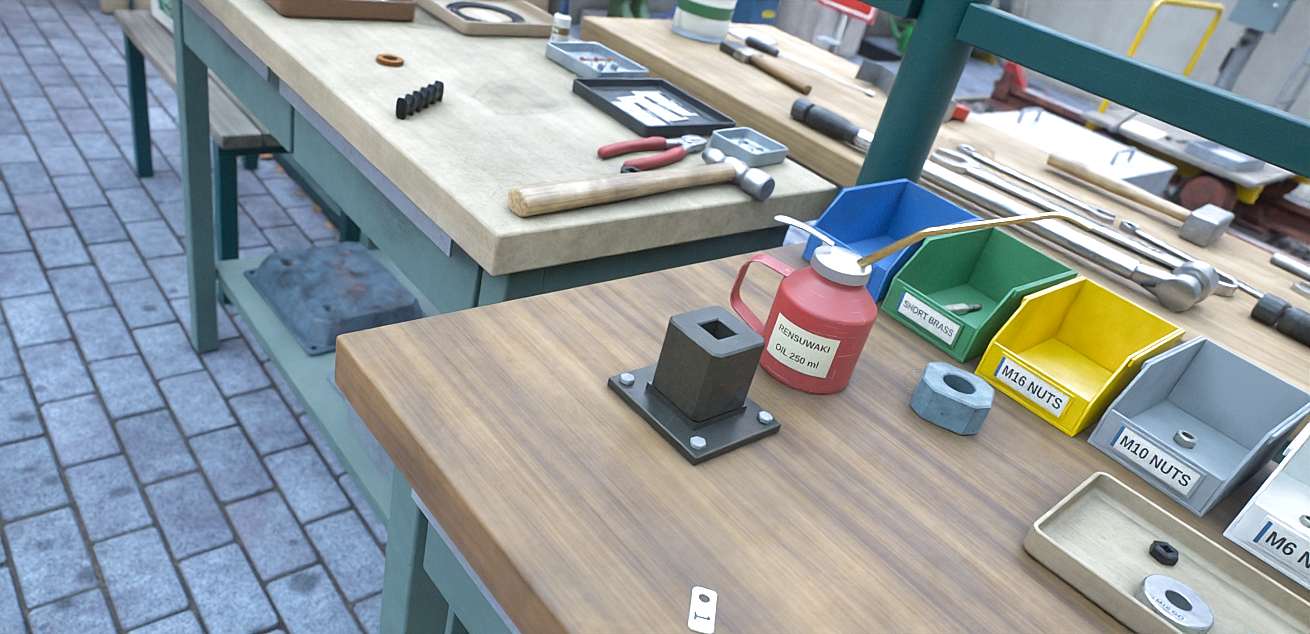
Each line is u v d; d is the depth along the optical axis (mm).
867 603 521
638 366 683
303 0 1174
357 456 1455
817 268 676
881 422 692
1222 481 660
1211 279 1039
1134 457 705
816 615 504
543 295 742
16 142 2512
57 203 2282
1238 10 5524
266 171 2703
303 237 2416
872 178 1047
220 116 1879
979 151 1464
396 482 701
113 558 1418
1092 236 1213
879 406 711
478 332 673
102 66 3124
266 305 1760
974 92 6151
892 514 597
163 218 2347
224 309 2065
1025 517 627
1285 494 728
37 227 2169
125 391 1749
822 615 505
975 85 6377
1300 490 739
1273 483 739
